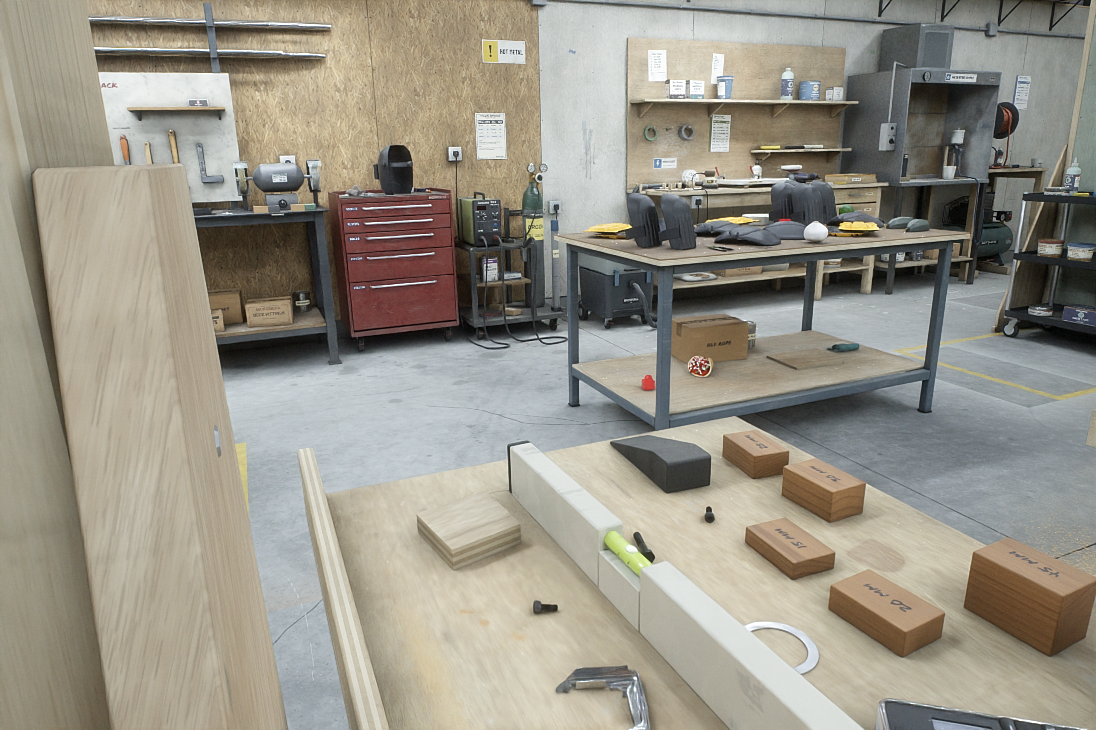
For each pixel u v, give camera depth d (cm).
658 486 68.8
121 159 384.2
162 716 11.8
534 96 484.8
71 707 14.0
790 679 36.3
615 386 297.5
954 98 602.7
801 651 45.7
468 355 427.0
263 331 396.0
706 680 41.0
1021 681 42.5
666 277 246.8
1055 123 693.6
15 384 12.2
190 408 13.6
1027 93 667.8
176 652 12.0
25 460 12.6
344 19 427.5
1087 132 423.6
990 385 352.9
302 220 389.7
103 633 11.6
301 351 444.4
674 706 41.4
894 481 254.8
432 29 448.4
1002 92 655.0
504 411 332.9
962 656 44.8
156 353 12.1
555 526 58.7
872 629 46.5
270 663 29.3
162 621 11.9
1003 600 46.7
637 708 41.2
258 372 402.6
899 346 425.4
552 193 507.5
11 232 11.7
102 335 11.8
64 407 11.6
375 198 412.9
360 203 451.1
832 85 575.8
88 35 18.7
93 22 379.9
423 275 435.2
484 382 375.9
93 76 18.6
